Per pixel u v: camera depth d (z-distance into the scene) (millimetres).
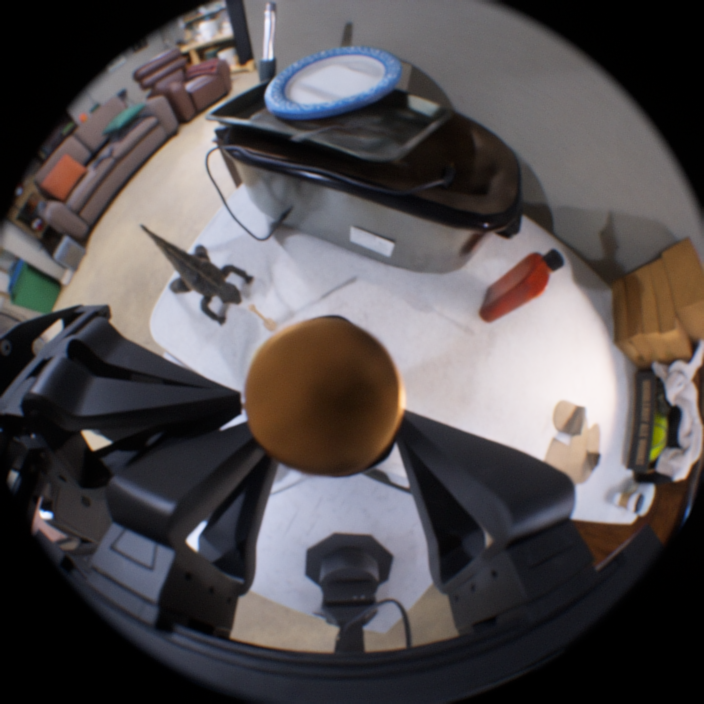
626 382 452
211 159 1469
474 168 372
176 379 69
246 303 448
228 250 471
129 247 1275
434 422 78
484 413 423
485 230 277
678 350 263
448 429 71
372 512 455
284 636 777
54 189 714
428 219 280
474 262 489
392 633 818
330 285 461
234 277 458
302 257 472
